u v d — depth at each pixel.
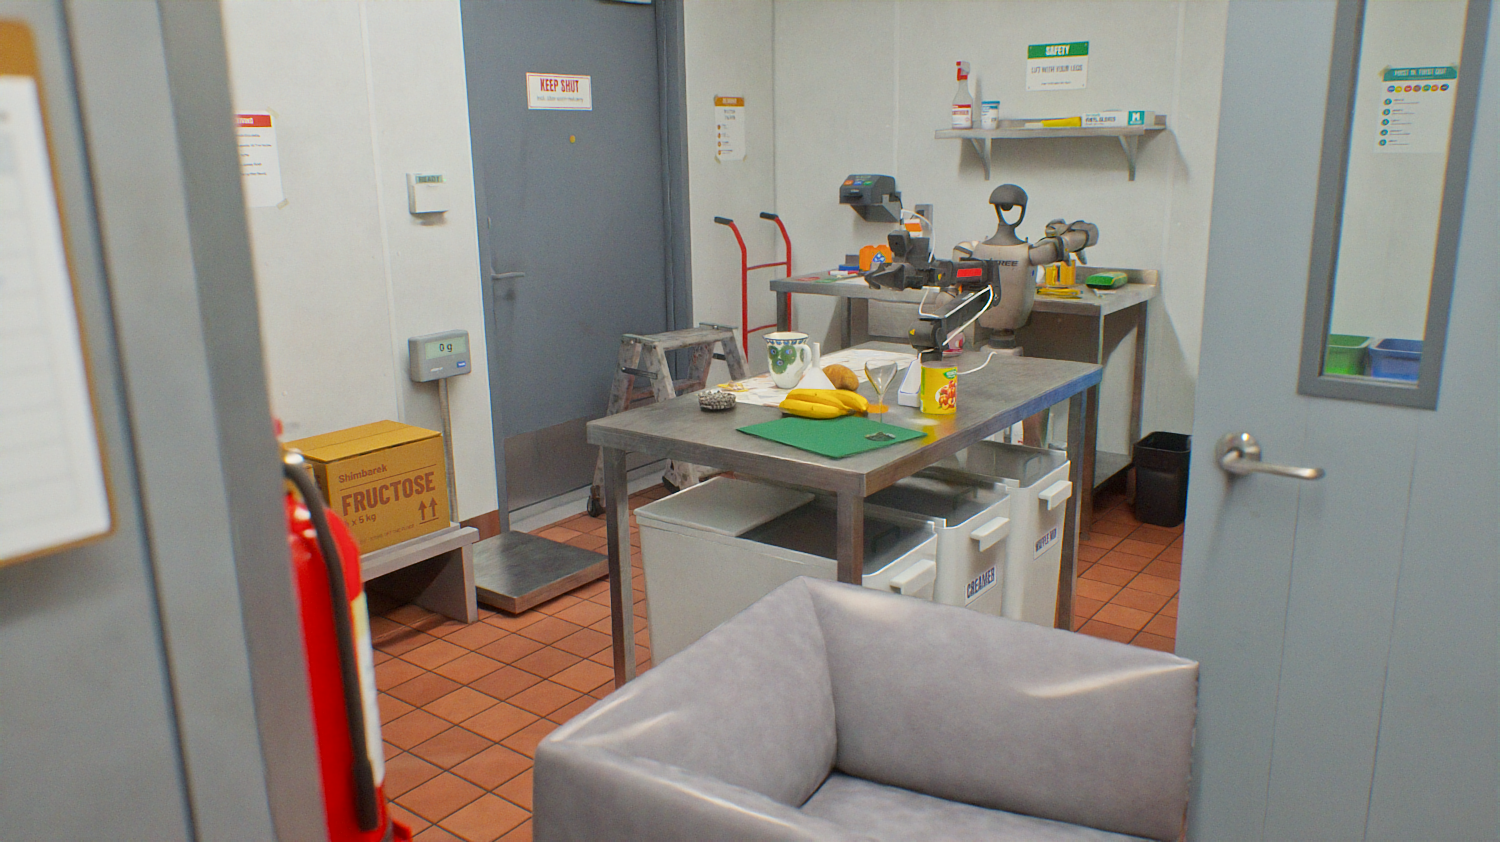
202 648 0.811
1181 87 4.246
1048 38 4.509
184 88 0.746
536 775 1.445
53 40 0.682
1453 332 1.485
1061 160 4.580
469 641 3.441
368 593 3.829
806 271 5.442
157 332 0.755
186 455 0.782
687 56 4.818
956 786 1.724
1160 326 4.476
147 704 0.784
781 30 5.248
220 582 0.815
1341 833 1.710
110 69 0.710
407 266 3.824
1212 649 1.779
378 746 1.127
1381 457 1.570
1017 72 4.614
